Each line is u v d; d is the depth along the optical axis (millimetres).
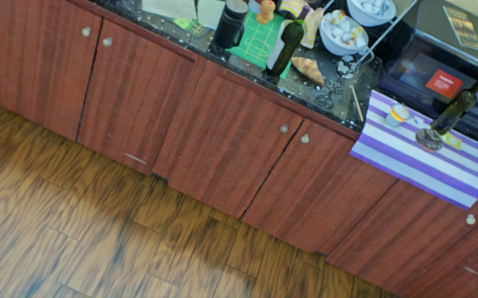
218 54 2096
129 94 2343
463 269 2484
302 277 2713
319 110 2116
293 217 2567
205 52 2085
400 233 2443
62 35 2232
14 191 2479
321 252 2711
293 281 2682
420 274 2585
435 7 2270
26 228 2394
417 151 2134
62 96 2462
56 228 2440
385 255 2565
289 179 2413
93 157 2729
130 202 2645
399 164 2145
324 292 2703
